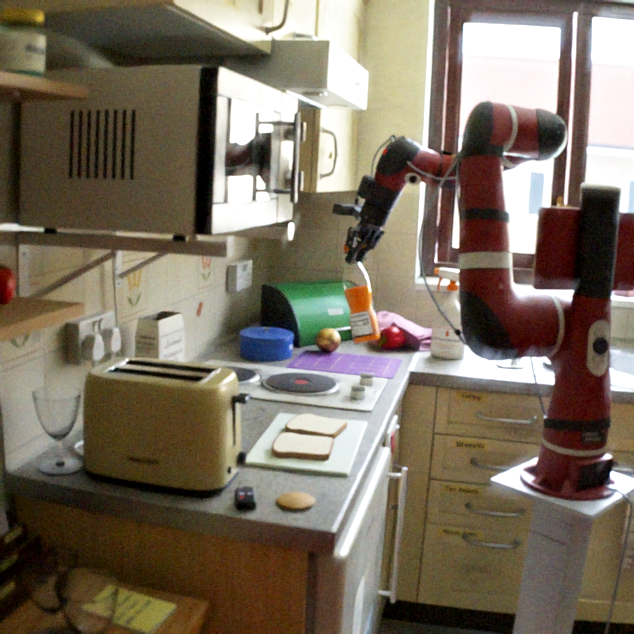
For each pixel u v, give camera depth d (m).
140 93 1.107
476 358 2.271
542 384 2.029
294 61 1.532
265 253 2.703
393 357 2.253
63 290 1.403
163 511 1.183
